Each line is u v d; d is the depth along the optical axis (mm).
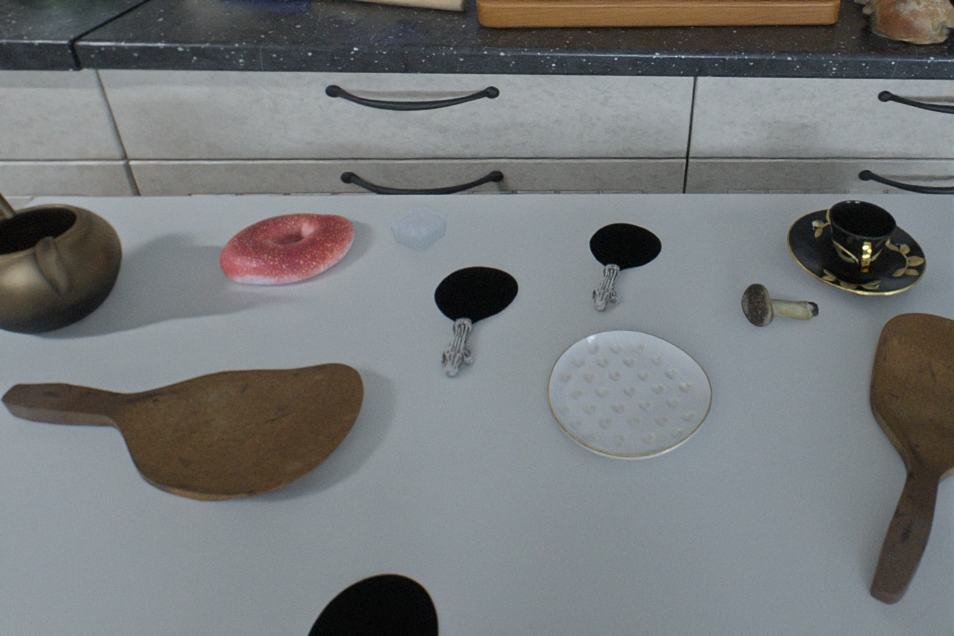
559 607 375
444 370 502
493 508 421
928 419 490
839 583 394
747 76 778
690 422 474
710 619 374
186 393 468
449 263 613
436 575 386
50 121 747
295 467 421
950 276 636
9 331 504
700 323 565
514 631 364
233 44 709
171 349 514
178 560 386
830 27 853
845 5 936
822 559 405
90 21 737
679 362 520
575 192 853
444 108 783
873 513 432
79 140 760
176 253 607
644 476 444
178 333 528
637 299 585
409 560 392
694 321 566
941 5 812
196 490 413
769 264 636
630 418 478
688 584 389
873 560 407
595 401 488
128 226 636
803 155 859
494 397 491
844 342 556
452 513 417
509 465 446
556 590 383
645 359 524
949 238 688
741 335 556
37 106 738
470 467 443
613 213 692
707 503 431
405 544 400
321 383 479
